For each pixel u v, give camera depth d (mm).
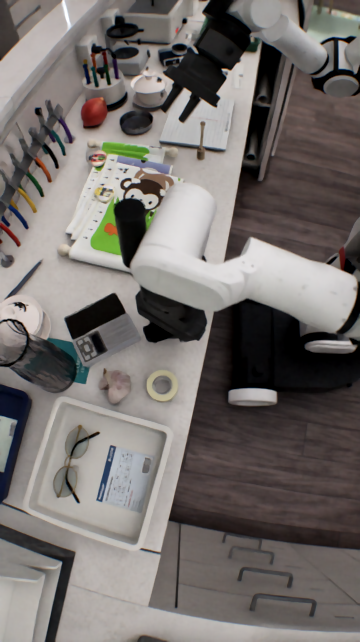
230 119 838
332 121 2101
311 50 562
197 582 662
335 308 343
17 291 684
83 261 694
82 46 804
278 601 604
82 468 562
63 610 475
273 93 1382
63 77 810
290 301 355
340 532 1254
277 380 1334
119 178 768
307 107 2155
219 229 726
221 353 1554
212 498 1336
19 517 535
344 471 1346
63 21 745
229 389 1496
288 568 848
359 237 803
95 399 609
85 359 616
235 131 837
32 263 713
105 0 843
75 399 571
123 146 791
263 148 1706
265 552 884
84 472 560
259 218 1807
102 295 680
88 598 484
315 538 1253
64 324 661
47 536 524
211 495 1341
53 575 443
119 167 768
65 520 508
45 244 729
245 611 542
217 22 493
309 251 1728
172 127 831
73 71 847
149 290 384
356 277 381
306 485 1336
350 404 1448
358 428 1408
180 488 1355
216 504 1327
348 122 2101
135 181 766
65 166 811
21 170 670
